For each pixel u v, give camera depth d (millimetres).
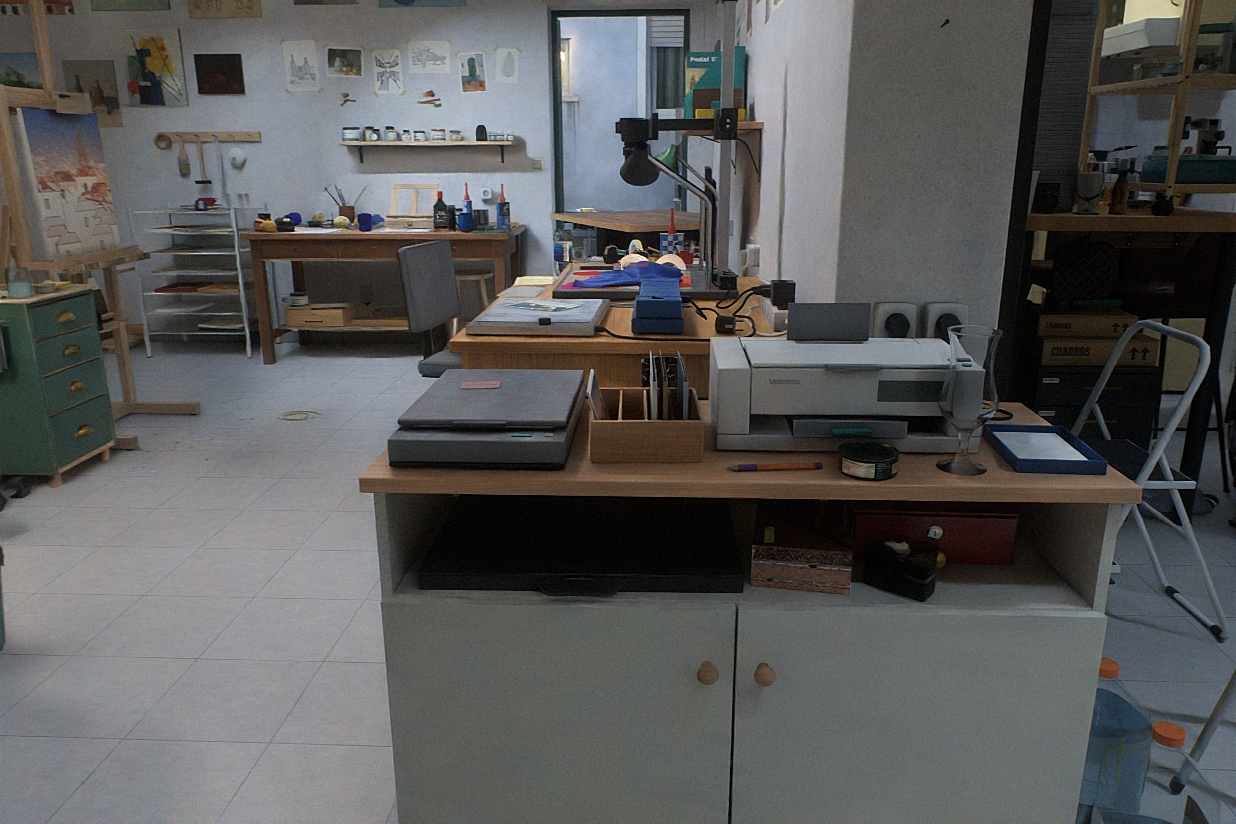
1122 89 3028
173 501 3368
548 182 5816
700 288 2352
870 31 1526
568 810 1445
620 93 7827
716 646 1352
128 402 4479
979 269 1623
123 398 4475
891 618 1326
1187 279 3222
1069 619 1312
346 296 6085
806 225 1983
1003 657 1334
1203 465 3708
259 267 5389
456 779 1439
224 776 1878
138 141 5874
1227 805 1783
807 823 1429
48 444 3438
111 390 4958
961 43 1524
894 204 1600
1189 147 4802
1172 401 4655
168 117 5824
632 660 1366
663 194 8040
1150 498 3181
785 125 2343
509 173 5813
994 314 1644
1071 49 2854
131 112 5827
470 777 1437
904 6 1513
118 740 1995
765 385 1362
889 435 1359
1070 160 2944
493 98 5693
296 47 5668
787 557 1374
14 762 1924
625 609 1343
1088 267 2909
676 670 1367
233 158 5812
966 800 1403
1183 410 2159
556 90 5847
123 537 3053
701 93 3107
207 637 2419
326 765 1910
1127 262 3597
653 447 1346
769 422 1448
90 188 4046
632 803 1435
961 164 1576
